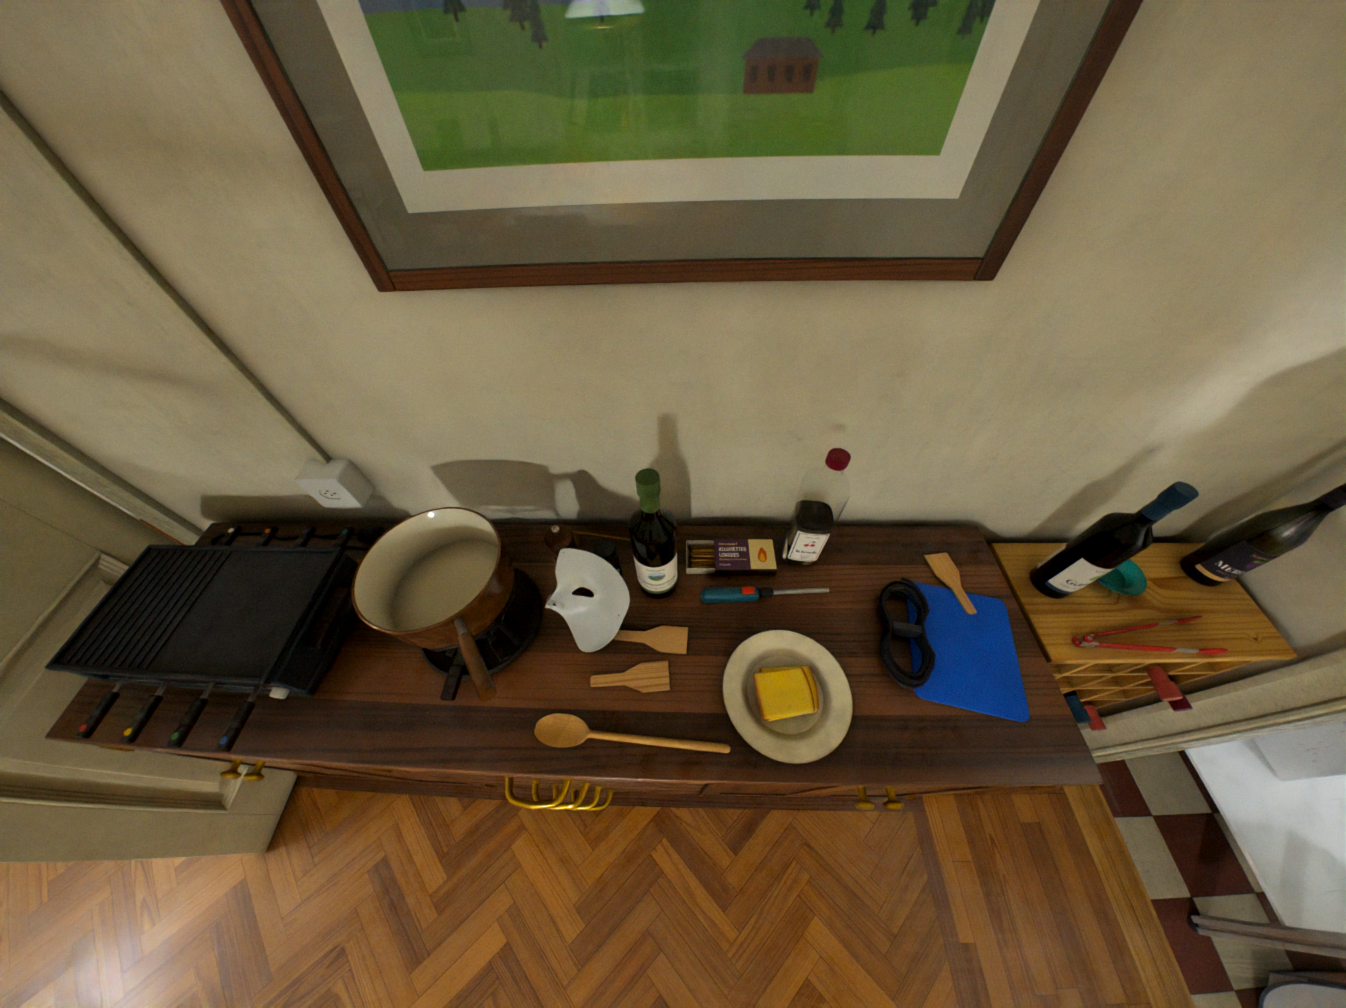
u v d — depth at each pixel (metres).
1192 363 0.542
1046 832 1.173
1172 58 0.316
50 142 0.375
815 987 1.003
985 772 0.573
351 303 0.514
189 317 0.517
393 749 0.616
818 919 1.084
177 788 0.987
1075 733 0.597
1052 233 0.428
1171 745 0.947
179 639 0.623
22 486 0.739
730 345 0.551
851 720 0.623
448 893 1.139
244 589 0.676
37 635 0.757
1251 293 0.463
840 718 0.609
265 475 0.796
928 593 0.742
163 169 0.398
